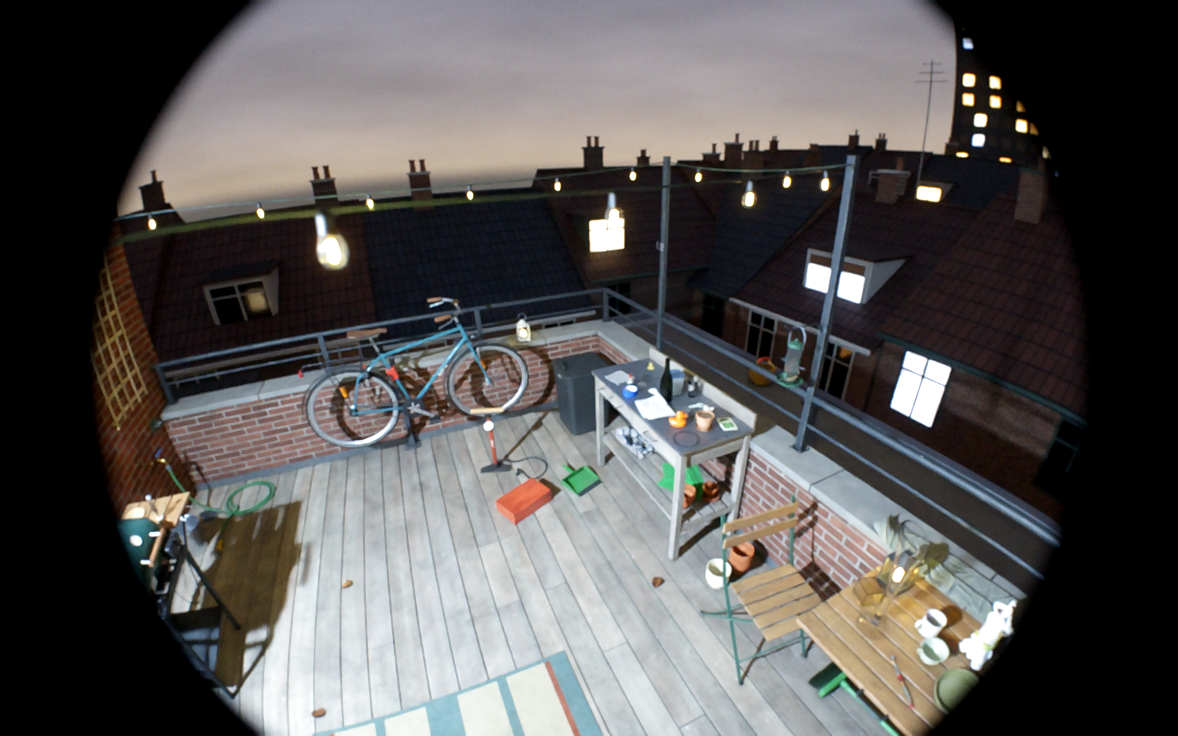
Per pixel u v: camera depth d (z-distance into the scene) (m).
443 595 2.489
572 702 1.925
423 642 2.209
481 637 2.245
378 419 3.743
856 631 1.473
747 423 2.504
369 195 2.291
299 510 3.126
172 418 2.998
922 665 1.302
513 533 2.936
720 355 5.523
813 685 1.923
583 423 3.951
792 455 2.390
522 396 3.865
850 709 1.785
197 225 0.498
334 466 3.626
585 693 1.968
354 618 2.324
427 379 3.794
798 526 2.326
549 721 1.844
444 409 3.970
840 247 1.936
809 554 2.281
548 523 3.014
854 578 2.014
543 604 2.435
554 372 4.024
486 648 2.187
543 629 2.290
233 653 2.030
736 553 2.577
